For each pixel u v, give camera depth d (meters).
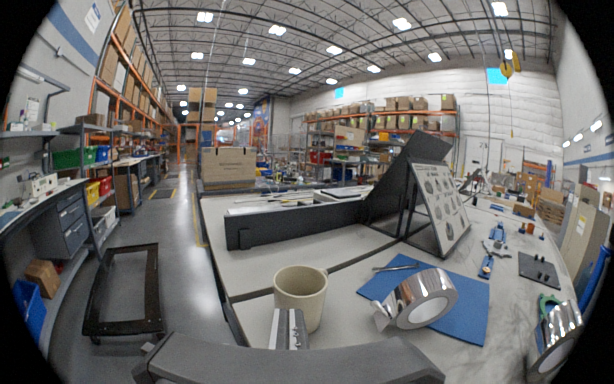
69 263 0.695
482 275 0.340
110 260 1.110
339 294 0.356
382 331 0.252
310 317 0.240
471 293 0.292
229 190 2.174
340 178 5.695
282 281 0.290
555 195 2.738
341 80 19.852
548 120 4.338
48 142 0.637
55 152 0.750
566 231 0.948
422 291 0.218
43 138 0.515
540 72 3.743
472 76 8.632
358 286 0.380
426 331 0.233
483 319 0.207
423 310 0.257
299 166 8.085
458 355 0.159
